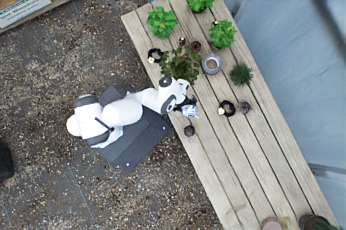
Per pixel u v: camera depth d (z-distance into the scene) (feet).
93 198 9.488
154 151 9.567
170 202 9.470
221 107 6.943
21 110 9.666
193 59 7.140
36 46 9.788
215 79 7.109
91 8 9.855
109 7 9.854
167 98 5.558
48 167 9.553
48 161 9.564
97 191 9.501
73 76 9.723
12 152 9.587
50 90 9.700
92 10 9.851
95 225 9.438
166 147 9.573
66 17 9.841
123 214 9.454
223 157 6.999
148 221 9.438
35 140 9.606
